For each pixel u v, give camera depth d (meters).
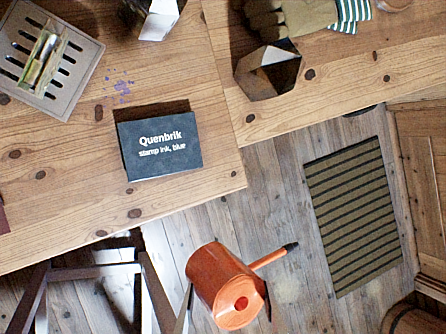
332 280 1.639
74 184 0.422
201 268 0.254
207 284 0.242
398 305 1.784
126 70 0.433
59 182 0.416
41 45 0.314
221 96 0.479
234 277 0.233
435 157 1.561
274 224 1.513
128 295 1.314
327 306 1.649
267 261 0.277
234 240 1.451
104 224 0.438
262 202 1.484
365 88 0.639
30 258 0.411
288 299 1.568
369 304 1.741
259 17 0.532
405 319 1.685
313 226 1.585
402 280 1.810
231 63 0.544
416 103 1.510
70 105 0.380
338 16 0.589
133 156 0.429
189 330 1.412
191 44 0.459
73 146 0.419
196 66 0.464
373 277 1.722
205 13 0.523
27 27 0.360
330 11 0.570
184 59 0.458
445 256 1.662
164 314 0.835
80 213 0.427
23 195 0.404
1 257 0.401
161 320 0.810
